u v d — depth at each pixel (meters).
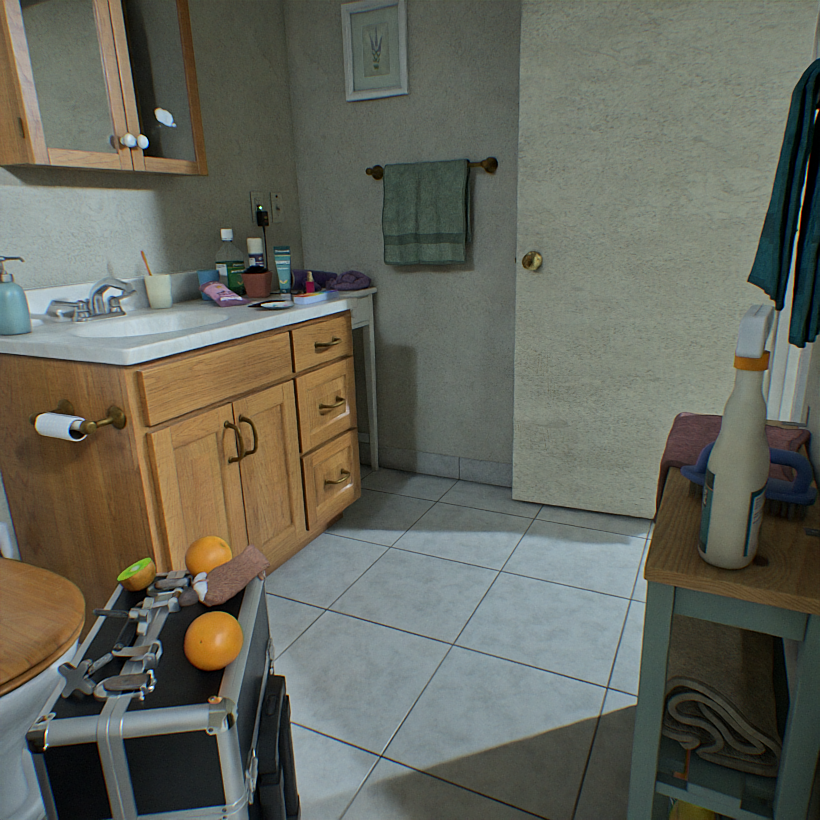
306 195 2.635
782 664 0.976
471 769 1.274
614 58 1.912
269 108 2.437
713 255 1.956
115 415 1.363
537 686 1.493
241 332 1.602
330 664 1.587
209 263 2.237
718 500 0.683
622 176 1.993
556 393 2.269
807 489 0.801
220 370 1.561
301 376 1.868
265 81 2.402
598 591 1.860
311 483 1.973
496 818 1.169
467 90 2.239
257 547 1.763
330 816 1.183
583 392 2.231
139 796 0.744
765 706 0.841
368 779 1.258
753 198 1.875
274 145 2.485
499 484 2.604
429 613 1.779
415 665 1.574
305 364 1.880
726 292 1.971
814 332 0.897
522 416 2.343
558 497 2.378
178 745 0.730
